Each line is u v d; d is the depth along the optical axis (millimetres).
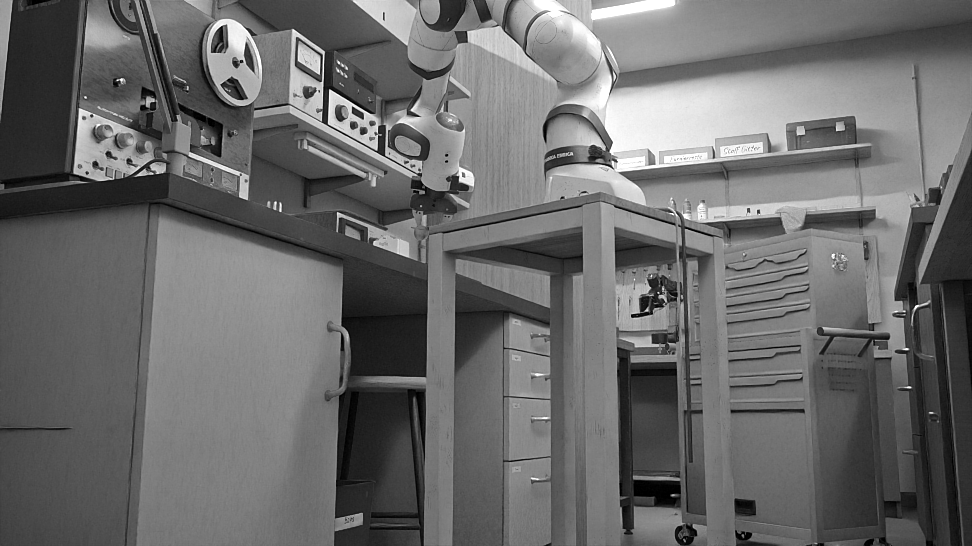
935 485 2300
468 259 1684
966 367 1928
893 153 5140
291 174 2757
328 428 1650
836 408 2916
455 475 2522
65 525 1253
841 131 5053
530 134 3496
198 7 2404
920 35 5186
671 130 5667
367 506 1945
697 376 3321
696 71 5666
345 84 2481
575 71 1644
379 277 1963
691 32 5248
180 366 1302
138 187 1287
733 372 3171
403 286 2094
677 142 5640
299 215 2269
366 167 2625
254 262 1477
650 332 5515
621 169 5490
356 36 2762
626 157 5528
